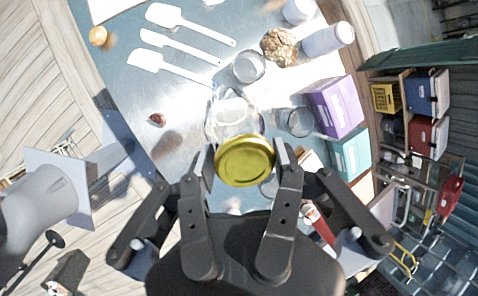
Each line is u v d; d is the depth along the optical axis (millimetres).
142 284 1581
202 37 372
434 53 766
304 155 519
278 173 115
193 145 452
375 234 56
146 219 75
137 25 315
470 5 1121
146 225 75
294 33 425
